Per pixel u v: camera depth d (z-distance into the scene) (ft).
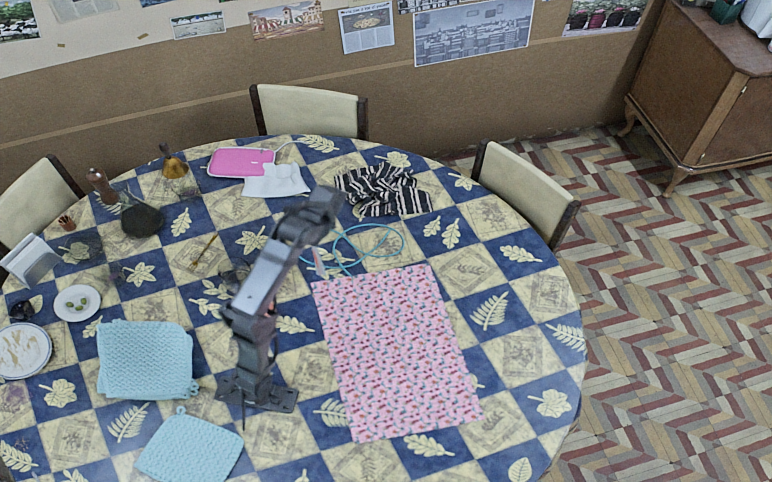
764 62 7.171
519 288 6.308
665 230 9.490
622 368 8.390
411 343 6.019
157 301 6.257
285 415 5.675
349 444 5.538
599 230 9.494
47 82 6.885
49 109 7.250
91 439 5.535
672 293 8.949
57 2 5.999
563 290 6.291
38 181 6.535
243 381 5.367
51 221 6.968
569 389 5.774
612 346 8.555
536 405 5.702
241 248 6.559
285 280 6.371
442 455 5.480
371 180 6.788
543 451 5.482
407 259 6.482
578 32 8.351
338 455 5.487
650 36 8.744
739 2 7.218
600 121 10.387
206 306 6.230
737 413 8.015
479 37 8.032
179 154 7.190
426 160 7.110
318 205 4.660
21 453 5.445
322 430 5.604
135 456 5.462
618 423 8.003
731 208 9.686
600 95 9.748
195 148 7.231
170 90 7.541
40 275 6.346
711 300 8.881
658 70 8.757
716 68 7.586
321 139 7.273
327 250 6.541
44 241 6.618
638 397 8.177
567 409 5.677
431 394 5.764
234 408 5.706
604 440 7.893
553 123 10.127
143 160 8.521
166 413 5.675
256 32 7.093
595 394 8.215
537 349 5.981
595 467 7.715
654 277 9.084
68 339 6.043
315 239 4.692
